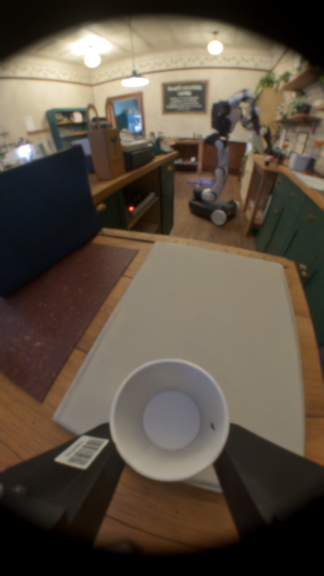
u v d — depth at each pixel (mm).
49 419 145
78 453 56
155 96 3346
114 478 58
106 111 502
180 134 3929
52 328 220
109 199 694
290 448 109
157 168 1158
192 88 2989
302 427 119
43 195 242
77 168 274
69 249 332
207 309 225
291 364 164
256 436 65
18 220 224
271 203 1346
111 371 176
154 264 293
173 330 207
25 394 161
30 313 239
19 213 221
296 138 1461
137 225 1518
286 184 1015
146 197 1202
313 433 117
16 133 2363
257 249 1592
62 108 2783
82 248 350
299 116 1041
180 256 305
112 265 305
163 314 224
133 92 3360
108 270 296
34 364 184
